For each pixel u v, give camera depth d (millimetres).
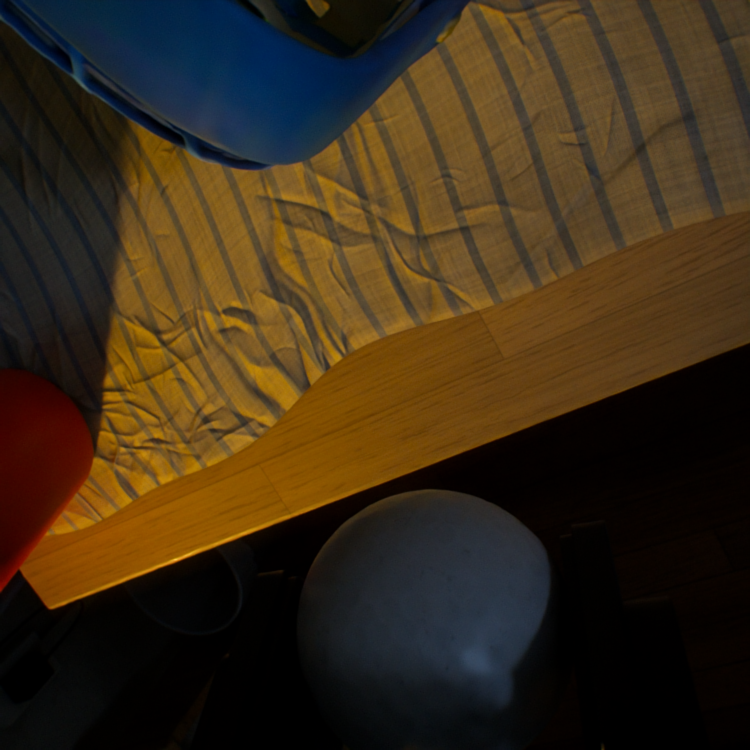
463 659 111
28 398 419
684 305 339
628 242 334
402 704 112
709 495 1279
